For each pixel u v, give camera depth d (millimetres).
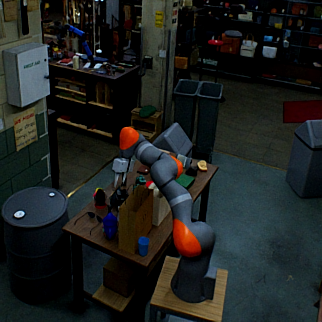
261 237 3741
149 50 5081
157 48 5015
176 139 3826
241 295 3131
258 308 3027
